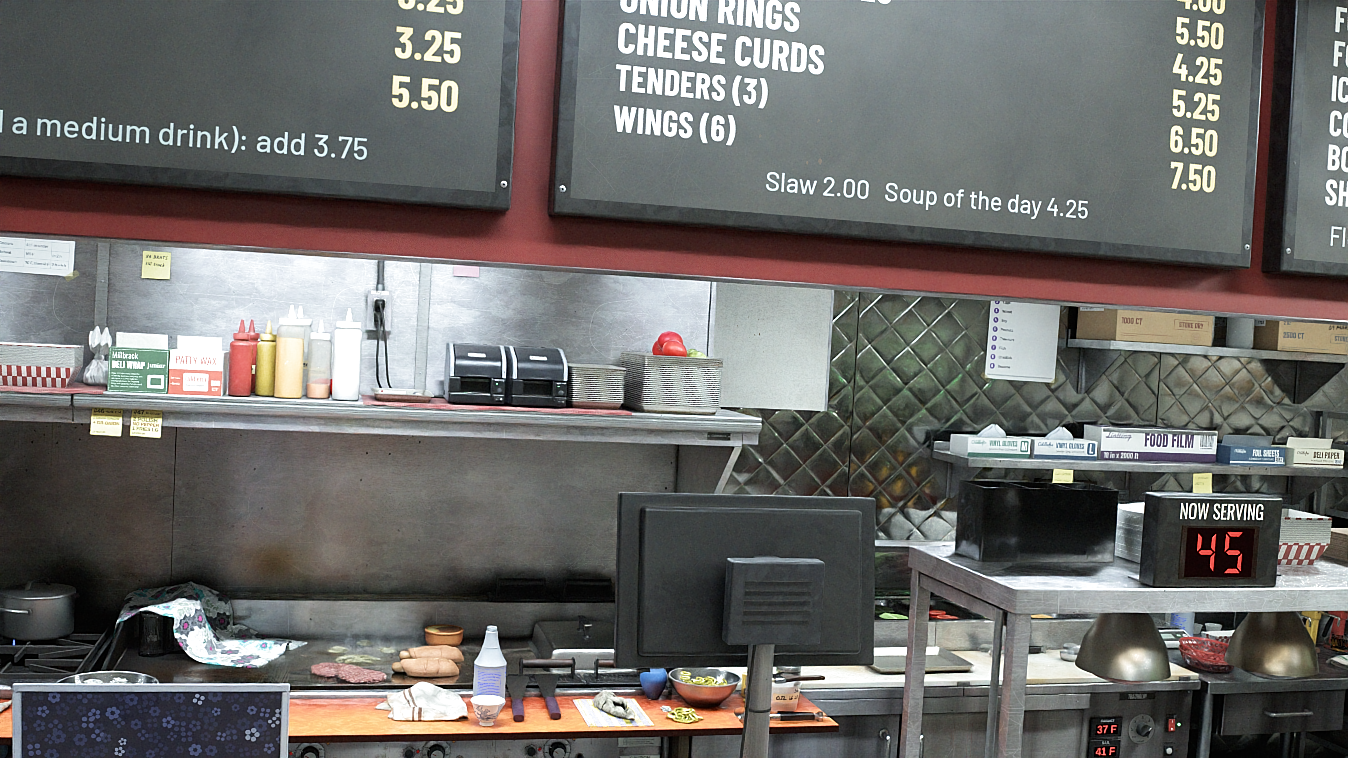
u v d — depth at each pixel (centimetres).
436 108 152.8
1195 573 211.6
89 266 367.3
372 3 150.4
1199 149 178.3
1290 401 503.4
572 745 364.7
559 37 158.3
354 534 418.3
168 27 145.0
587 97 157.1
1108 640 229.0
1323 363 490.7
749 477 450.2
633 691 364.7
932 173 168.6
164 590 390.7
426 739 319.6
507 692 356.0
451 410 358.1
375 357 388.3
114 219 148.7
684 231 165.4
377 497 419.5
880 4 165.7
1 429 390.6
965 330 467.5
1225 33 178.4
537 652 402.9
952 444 455.1
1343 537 250.8
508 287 397.0
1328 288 189.9
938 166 168.8
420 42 151.9
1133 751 410.0
